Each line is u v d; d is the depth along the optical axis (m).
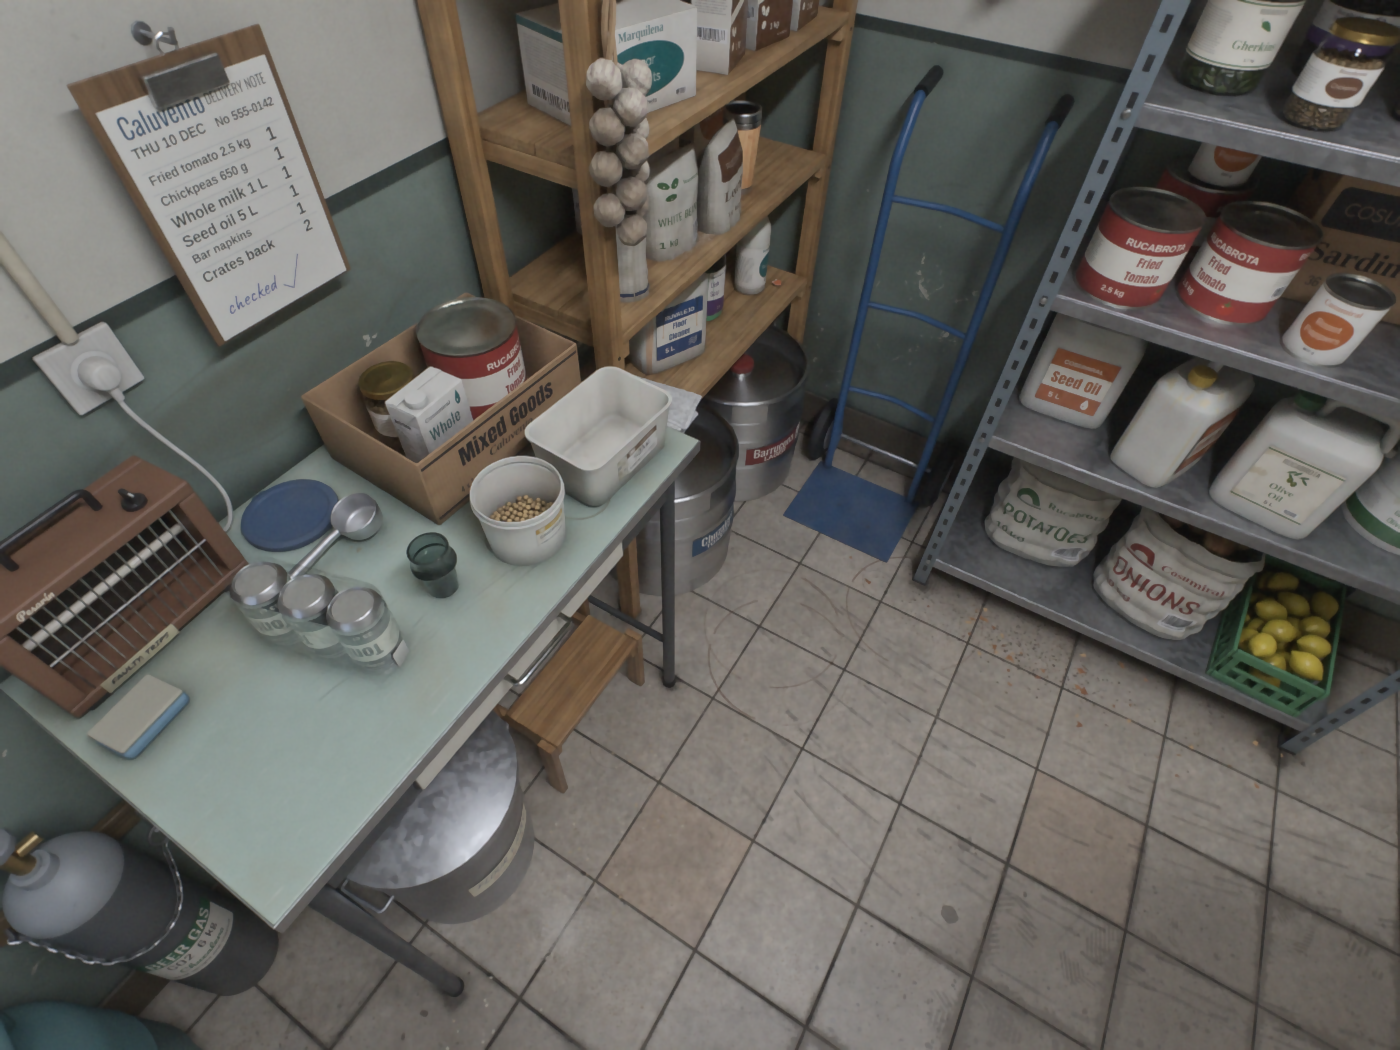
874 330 2.149
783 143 1.844
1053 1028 1.422
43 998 1.205
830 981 1.464
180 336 0.956
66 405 0.876
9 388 0.820
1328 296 1.186
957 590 2.079
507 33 1.207
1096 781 1.736
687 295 1.670
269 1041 1.382
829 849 1.624
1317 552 1.448
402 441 1.082
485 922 1.517
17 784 1.017
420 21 1.065
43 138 0.757
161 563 0.989
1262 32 1.062
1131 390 1.755
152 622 0.956
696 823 1.654
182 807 0.837
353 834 0.824
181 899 1.173
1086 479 1.591
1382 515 1.427
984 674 1.910
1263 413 1.712
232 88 0.848
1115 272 1.304
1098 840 1.649
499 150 1.180
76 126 0.776
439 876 1.200
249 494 1.146
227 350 1.019
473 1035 1.395
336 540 1.086
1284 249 1.203
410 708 0.920
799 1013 1.429
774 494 2.298
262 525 1.091
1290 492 1.411
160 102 0.787
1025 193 1.519
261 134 0.897
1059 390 1.629
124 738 0.857
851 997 1.447
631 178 1.059
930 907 1.554
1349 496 1.505
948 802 1.696
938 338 2.057
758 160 1.780
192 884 1.239
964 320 1.981
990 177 1.712
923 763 1.754
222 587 1.005
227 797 0.845
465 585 1.040
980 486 2.174
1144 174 1.551
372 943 1.041
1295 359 1.255
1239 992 1.467
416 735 0.897
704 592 2.055
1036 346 1.858
